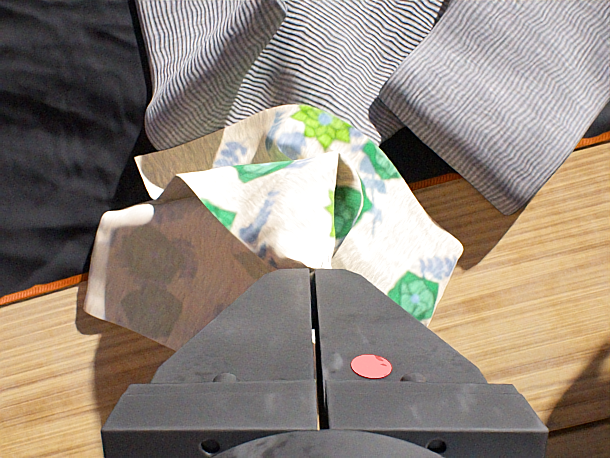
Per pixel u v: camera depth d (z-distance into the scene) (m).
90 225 0.240
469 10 0.221
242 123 0.230
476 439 0.071
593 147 0.230
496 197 0.219
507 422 0.072
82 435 0.239
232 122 0.233
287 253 0.160
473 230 0.232
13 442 0.240
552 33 0.220
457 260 0.226
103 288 0.232
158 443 0.072
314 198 0.171
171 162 0.227
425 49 0.220
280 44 0.224
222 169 0.200
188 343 0.108
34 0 0.243
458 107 0.215
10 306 0.242
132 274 0.230
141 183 0.239
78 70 0.241
